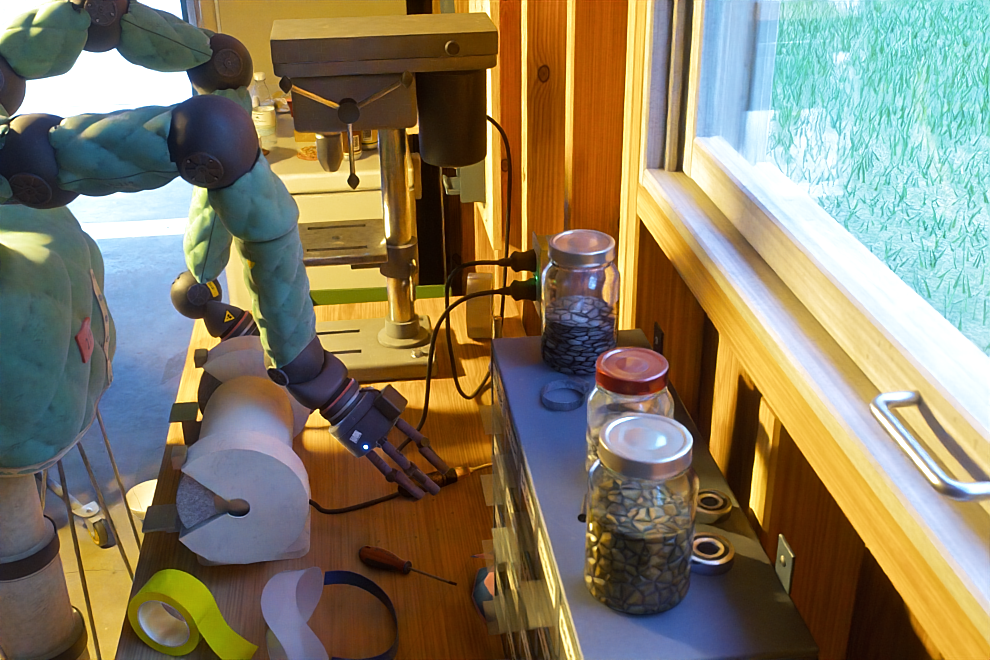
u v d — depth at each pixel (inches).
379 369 76.53
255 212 49.04
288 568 59.18
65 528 120.39
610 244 43.10
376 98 68.71
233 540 55.76
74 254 60.31
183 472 54.76
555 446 39.87
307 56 67.57
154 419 140.27
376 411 57.53
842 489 28.93
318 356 57.21
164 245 191.41
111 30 63.47
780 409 32.94
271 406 59.88
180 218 202.79
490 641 54.08
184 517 55.39
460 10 121.56
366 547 59.30
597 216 64.44
